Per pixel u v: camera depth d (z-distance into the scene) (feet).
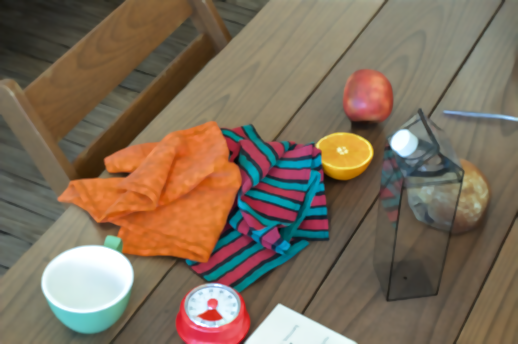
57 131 4.722
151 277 3.869
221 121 4.581
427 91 4.780
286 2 5.333
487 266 3.950
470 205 4.005
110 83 5.018
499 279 3.899
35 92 4.661
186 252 3.930
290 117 4.616
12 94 4.439
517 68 4.935
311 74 4.862
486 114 4.618
